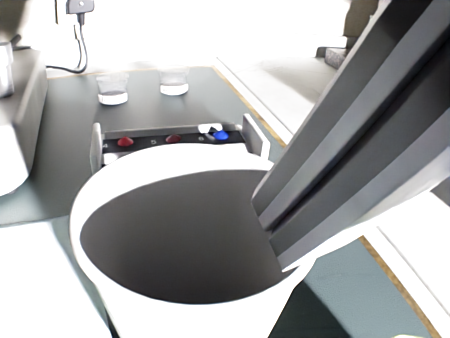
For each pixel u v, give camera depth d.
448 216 0.292
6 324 0.179
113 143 0.342
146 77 0.526
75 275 0.219
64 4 0.484
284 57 0.664
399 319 0.202
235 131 0.376
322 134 0.052
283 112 0.450
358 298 0.218
